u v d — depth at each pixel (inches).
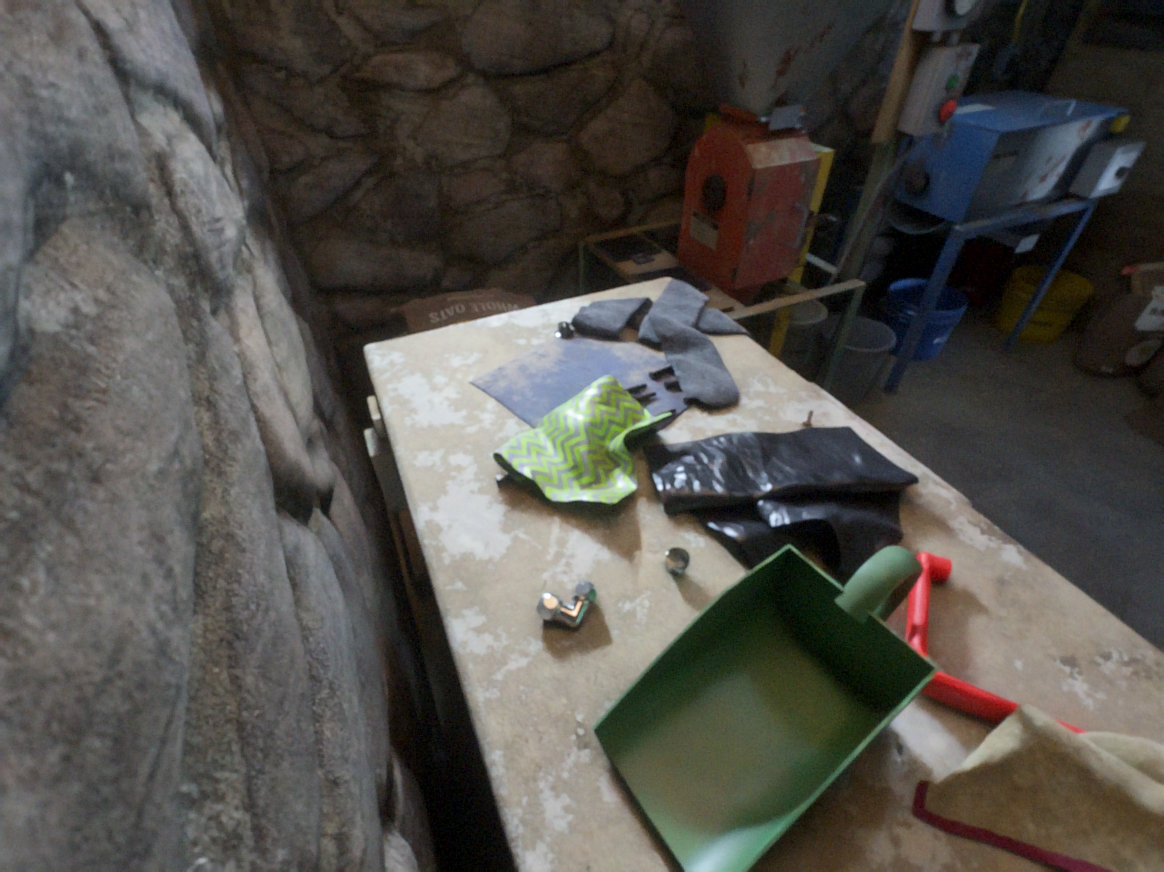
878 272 105.85
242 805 10.58
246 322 22.59
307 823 12.20
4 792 4.97
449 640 20.66
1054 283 99.67
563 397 31.35
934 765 17.10
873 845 15.60
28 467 7.58
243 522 14.16
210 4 47.60
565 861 15.40
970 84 88.61
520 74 60.68
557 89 62.69
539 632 20.58
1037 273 100.15
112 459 8.72
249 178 37.78
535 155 66.06
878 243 100.80
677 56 65.99
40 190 10.13
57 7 12.89
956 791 16.00
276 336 28.22
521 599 21.64
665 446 27.87
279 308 30.33
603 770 17.10
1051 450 77.15
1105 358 87.59
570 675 19.35
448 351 35.15
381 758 22.47
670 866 15.29
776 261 59.14
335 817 14.63
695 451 26.98
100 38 16.41
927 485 25.98
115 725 6.50
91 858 5.67
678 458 26.58
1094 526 67.01
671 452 27.17
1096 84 88.33
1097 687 18.84
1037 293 89.43
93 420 8.80
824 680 19.03
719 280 61.04
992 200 73.68
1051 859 15.11
